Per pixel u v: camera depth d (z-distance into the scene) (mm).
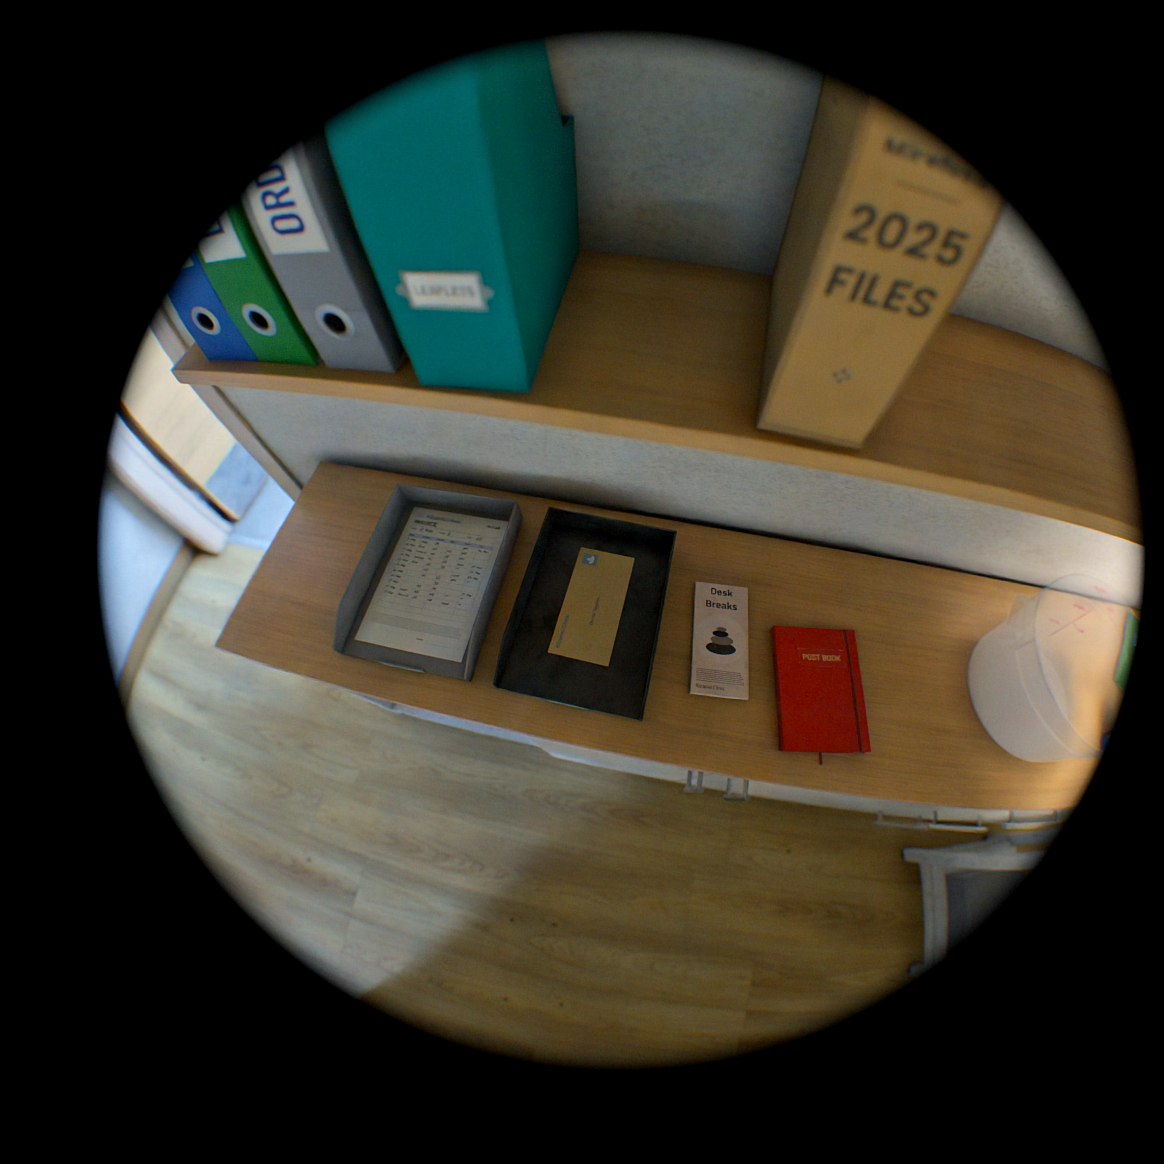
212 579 1822
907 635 829
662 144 399
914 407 392
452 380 381
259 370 404
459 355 357
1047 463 366
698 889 1342
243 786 1428
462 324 331
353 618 811
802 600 862
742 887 1345
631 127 390
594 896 1329
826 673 771
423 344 350
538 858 1379
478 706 755
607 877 1357
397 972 1184
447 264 289
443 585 851
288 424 928
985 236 204
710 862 1382
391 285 305
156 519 1650
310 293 331
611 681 772
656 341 424
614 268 488
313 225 278
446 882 1331
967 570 914
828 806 1346
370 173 236
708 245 480
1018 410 399
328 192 266
